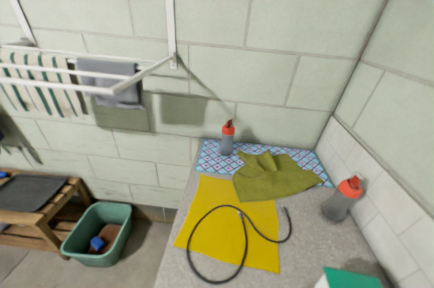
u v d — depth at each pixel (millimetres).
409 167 476
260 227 583
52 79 611
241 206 642
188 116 926
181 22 697
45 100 655
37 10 719
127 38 747
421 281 414
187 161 1103
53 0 695
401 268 460
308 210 651
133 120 970
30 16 733
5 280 1141
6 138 1133
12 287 1116
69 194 1202
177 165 1133
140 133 1015
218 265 485
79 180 1267
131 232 1445
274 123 904
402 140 503
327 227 602
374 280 384
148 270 1243
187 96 868
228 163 826
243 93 832
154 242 1396
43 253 1279
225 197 669
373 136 602
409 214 456
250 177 762
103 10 698
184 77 816
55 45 788
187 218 588
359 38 674
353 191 544
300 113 862
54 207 1096
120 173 1221
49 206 1076
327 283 376
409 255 445
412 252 439
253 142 980
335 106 827
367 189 593
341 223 618
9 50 818
